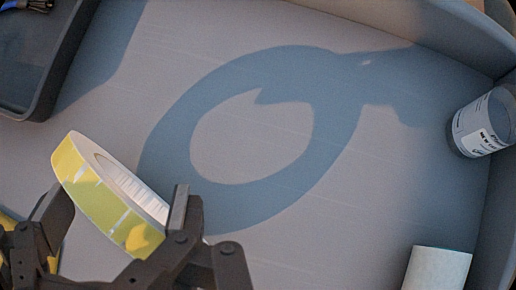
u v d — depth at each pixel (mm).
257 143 285
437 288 219
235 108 290
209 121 287
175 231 142
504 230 233
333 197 279
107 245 265
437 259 226
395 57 305
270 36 303
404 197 281
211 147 283
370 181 283
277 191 279
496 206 260
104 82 290
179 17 304
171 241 136
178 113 287
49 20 298
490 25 241
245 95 292
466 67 307
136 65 294
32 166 274
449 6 242
